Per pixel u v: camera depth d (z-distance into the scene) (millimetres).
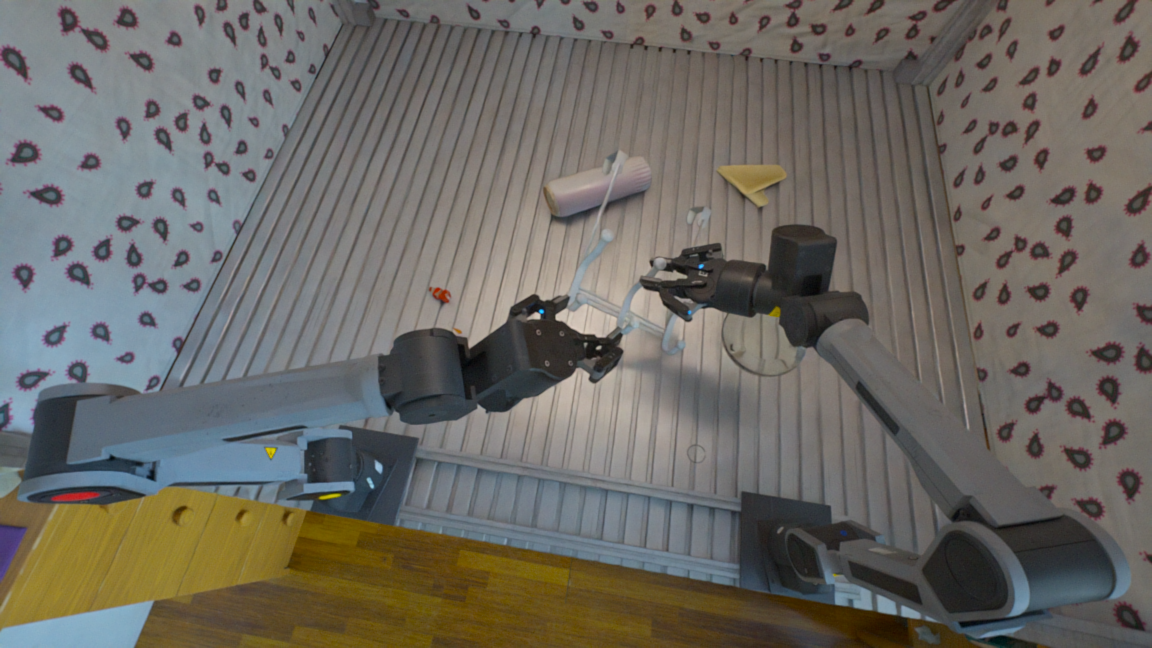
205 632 1447
